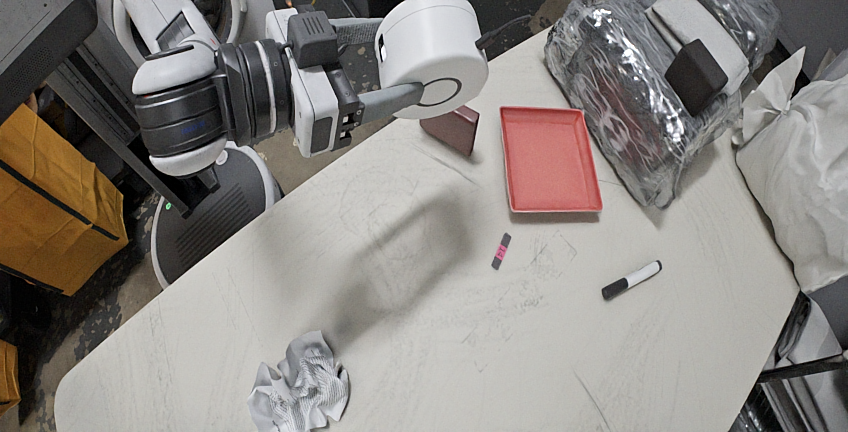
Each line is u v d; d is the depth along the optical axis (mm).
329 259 565
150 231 1356
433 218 591
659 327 536
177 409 478
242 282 548
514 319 540
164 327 519
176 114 204
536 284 558
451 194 606
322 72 267
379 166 620
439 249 574
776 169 532
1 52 336
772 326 534
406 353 521
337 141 292
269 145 1497
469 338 530
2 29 322
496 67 701
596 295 553
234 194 1128
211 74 233
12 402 902
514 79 692
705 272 568
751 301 550
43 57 396
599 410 495
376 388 504
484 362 519
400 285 554
